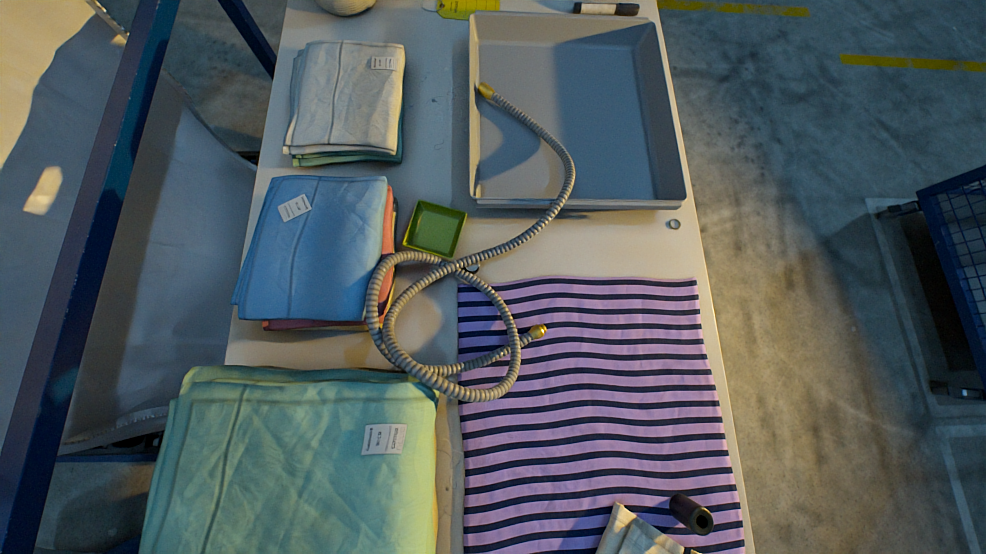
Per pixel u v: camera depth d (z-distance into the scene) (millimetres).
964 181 1331
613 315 525
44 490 447
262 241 450
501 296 524
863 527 1287
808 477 1323
